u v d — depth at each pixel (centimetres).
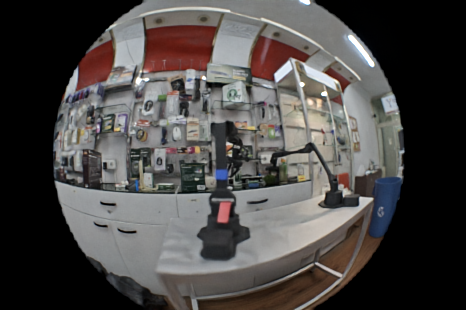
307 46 117.1
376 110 311.6
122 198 70.8
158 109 121.8
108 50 83.1
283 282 88.3
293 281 85.6
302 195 103.7
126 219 69.8
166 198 78.9
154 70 120.4
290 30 99.6
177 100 127.2
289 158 146.5
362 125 230.6
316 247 37.8
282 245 39.9
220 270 29.4
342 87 182.4
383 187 92.7
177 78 120.0
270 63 149.1
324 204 72.3
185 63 128.6
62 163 72.7
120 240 64.3
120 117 103.7
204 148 118.2
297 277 90.1
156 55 115.7
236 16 127.2
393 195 71.0
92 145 99.0
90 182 65.4
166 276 25.4
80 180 69.8
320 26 110.5
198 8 74.5
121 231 64.0
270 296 71.7
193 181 88.9
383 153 299.2
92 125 99.5
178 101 127.4
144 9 75.6
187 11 74.2
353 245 101.0
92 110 87.2
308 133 111.0
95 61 83.4
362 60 137.0
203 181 90.3
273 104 147.6
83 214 57.2
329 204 68.6
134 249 66.8
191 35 108.8
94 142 100.0
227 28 145.9
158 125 121.1
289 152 102.3
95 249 54.7
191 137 115.8
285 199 99.0
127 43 113.2
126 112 112.6
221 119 136.8
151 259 69.6
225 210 51.1
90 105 90.9
